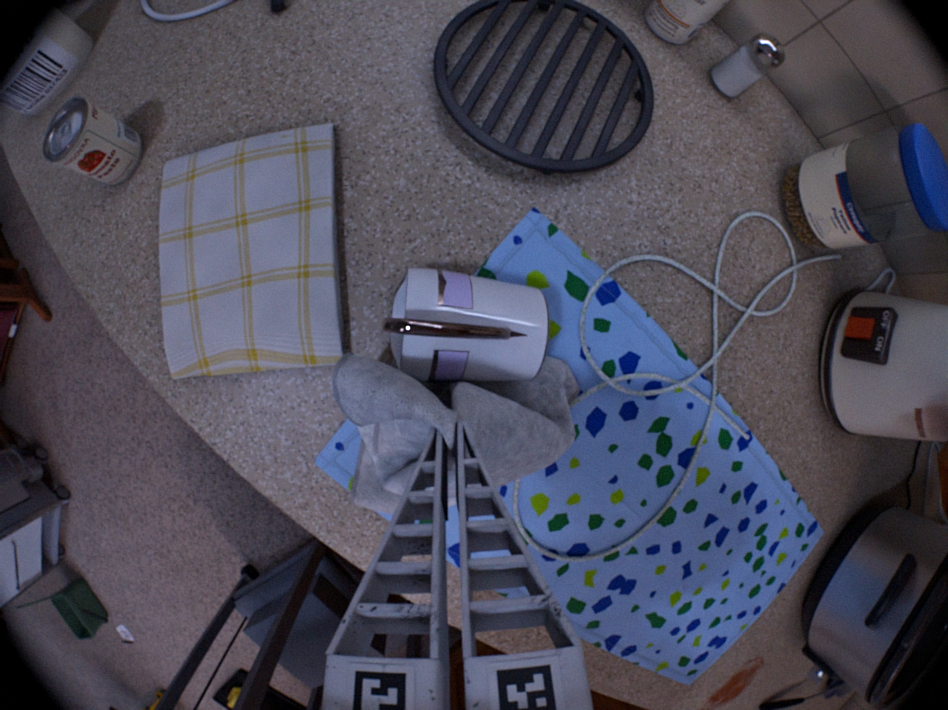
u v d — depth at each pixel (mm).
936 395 194
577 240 302
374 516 302
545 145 275
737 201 315
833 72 235
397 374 201
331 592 977
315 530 298
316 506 297
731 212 315
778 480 342
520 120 272
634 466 321
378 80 276
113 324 266
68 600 933
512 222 296
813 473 350
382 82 276
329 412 293
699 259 314
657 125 302
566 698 76
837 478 358
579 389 306
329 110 274
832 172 242
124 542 1133
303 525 297
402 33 273
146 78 247
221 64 257
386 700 77
